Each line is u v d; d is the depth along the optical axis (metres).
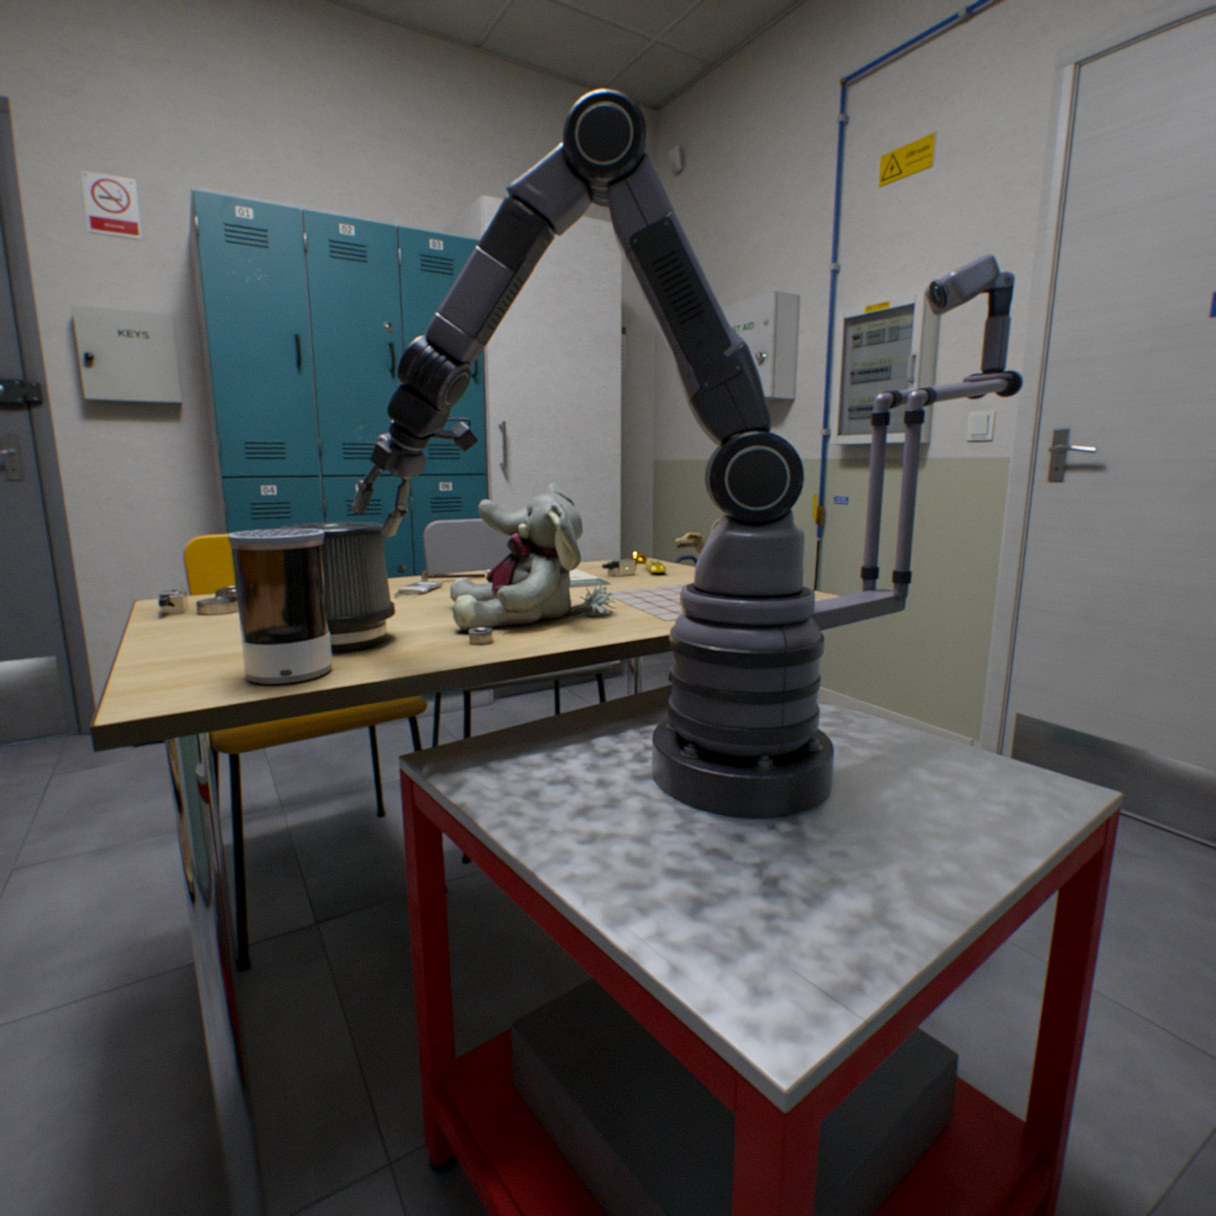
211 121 2.375
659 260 0.662
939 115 2.129
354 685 0.739
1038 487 1.999
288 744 2.390
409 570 2.513
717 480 0.683
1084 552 1.913
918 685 2.403
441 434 0.799
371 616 0.868
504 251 0.677
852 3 2.343
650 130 3.280
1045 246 1.902
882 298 2.365
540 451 2.730
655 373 3.513
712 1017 0.439
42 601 2.347
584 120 0.635
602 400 2.840
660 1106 0.766
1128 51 1.706
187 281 2.415
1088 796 0.733
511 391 2.624
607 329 2.798
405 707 1.453
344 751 2.332
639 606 1.144
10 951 1.362
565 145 0.644
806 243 2.616
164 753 2.310
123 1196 0.901
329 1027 1.181
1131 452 1.793
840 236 2.483
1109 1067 1.103
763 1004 0.450
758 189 2.792
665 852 0.629
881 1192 0.750
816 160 2.536
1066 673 1.986
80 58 2.166
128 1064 1.105
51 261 2.213
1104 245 1.796
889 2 2.229
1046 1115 0.810
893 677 2.487
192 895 0.738
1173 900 1.529
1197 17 1.579
